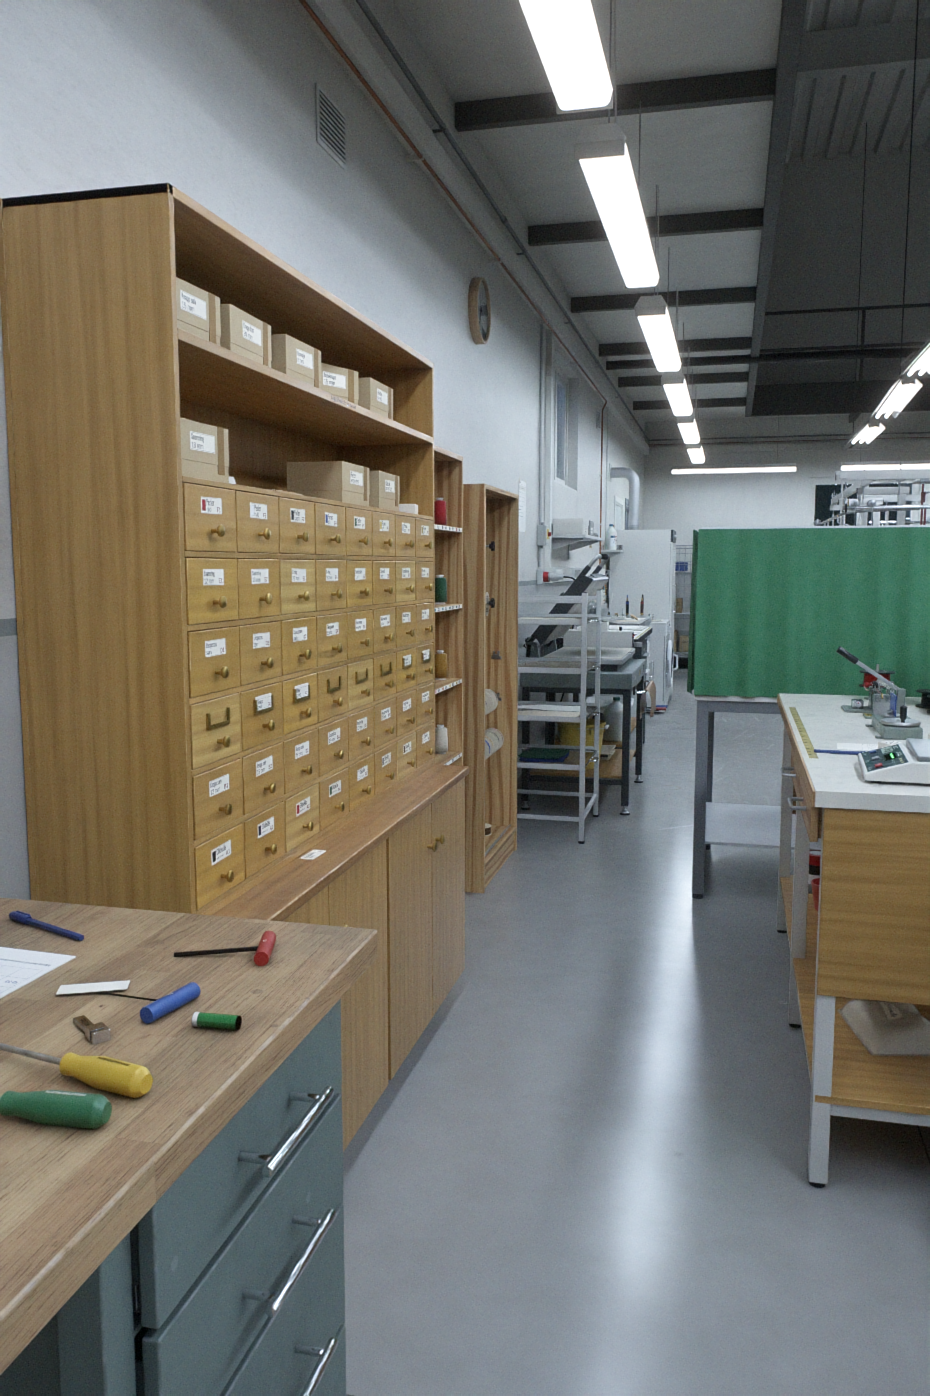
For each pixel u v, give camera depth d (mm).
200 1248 994
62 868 1923
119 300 1767
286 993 1194
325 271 3252
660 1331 1943
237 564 2006
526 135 4993
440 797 3099
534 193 5771
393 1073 2727
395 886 2697
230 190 2633
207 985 1217
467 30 4014
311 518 2346
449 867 3226
